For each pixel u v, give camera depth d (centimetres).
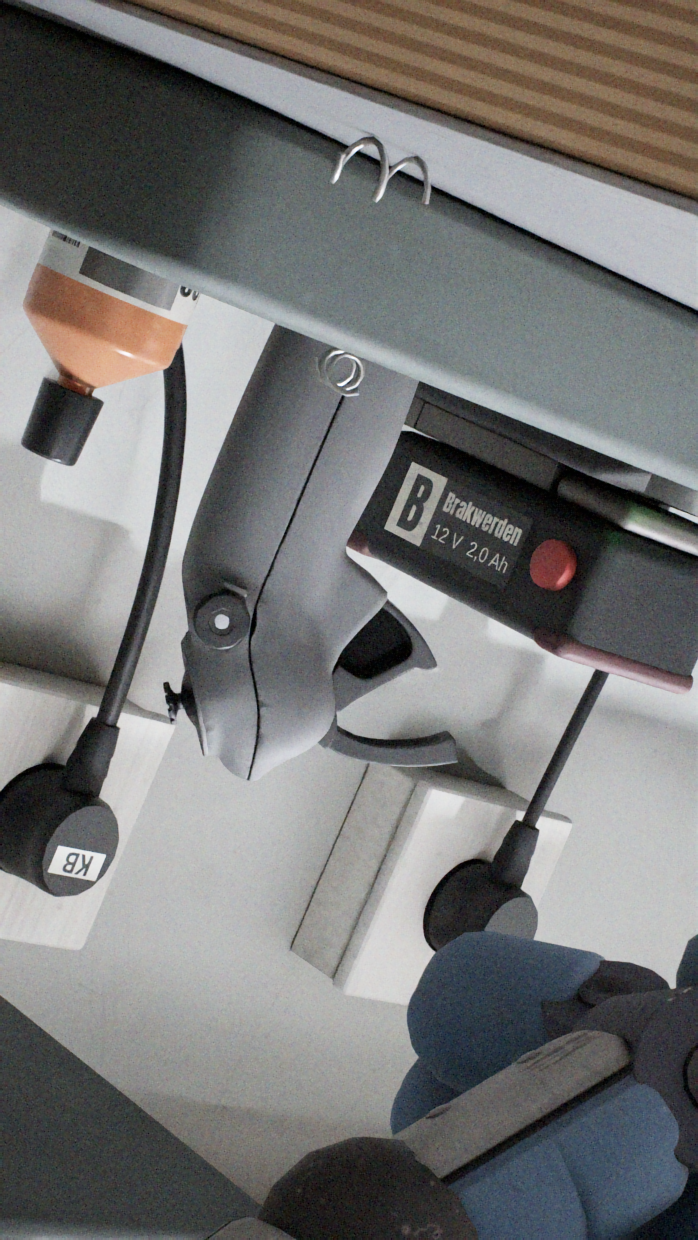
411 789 105.0
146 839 101.0
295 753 75.7
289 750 75.4
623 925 120.0
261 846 104.8
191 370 94.8
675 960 123.1
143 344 81.8
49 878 90.4
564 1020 25.8
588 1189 21.7
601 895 118.4
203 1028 106.2
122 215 44.4
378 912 104.7
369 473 74.8
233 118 44.1
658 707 116.4
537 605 90.8
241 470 74.4
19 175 45.9
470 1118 21.7
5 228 88.2
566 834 109.8
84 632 95.8
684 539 91.5
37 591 94.0
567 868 116.4
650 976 26.3
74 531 94.1
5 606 93.4
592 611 90.0
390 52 32.8
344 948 105.7
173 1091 106.4
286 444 74.1
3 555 92.6
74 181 44.9
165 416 89.3
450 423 95.5
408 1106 27.7
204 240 44.4
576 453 88.8
